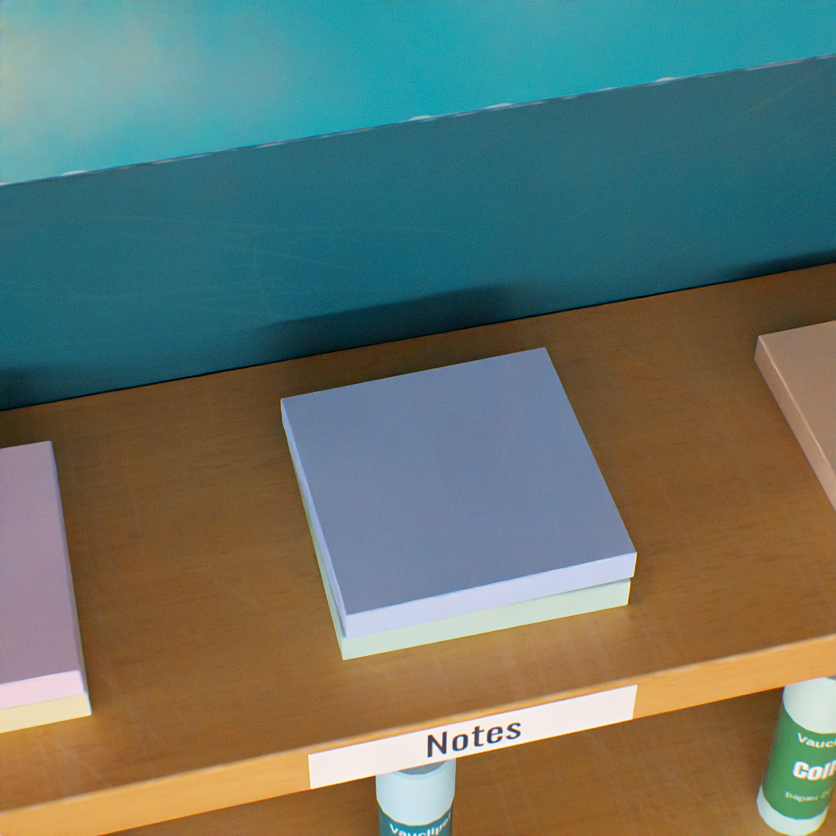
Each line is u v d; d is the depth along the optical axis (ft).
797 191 1.808
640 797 2.223
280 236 1.685
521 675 1.551
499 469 1.617
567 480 1.608
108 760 1.494
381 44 0.933
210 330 1.747
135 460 1.709
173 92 0.922
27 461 1.621
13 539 1.563
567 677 1.549
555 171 1.711
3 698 1.477
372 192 1.674
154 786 1.484
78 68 0.898
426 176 1.677
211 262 1.687
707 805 2.216
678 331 1.824
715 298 1.856
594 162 1.715
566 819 2.203
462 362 1.795
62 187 1.584
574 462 1.622
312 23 0.913
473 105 0.975
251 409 1.753
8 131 0.915
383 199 1.684
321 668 1.555
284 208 1.662
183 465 1.705
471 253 1.759
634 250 1.811
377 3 0.914
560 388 1.682
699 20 0.972
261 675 1.550
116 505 1.673
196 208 1.637
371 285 1.757
